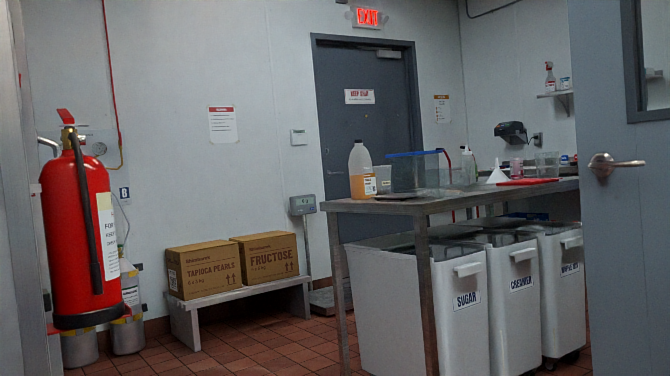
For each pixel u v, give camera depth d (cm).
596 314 141.9
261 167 393.7
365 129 464.7
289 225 406.9
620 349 137.2
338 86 448.4
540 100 454.1
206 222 368.4
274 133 400.5
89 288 111.5
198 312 363.8
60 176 109.5
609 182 135.0
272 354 292.8
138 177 342.3
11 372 92.7
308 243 407.3
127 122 338.9
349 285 440.8
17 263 93.2
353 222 455.5
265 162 395.7
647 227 128.0
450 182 484.6
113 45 334.8
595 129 136.8
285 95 406.6
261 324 352.7
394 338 215.7
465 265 196.3
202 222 366.7
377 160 472.1
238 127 383.4
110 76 333.5
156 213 348.6
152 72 348.5
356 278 232.7
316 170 422.0
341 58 450.7
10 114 92.9
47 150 311.5
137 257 341.3
